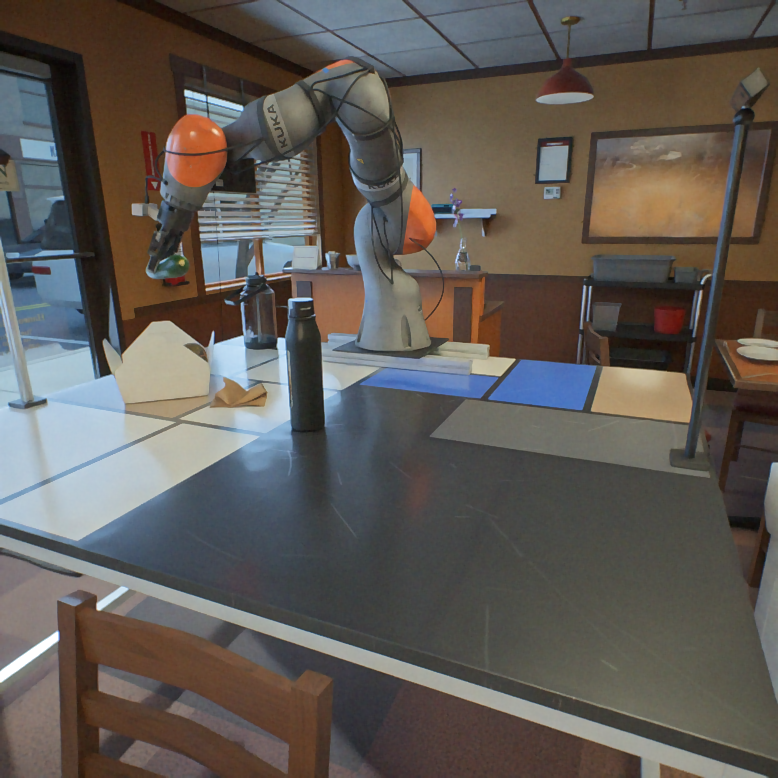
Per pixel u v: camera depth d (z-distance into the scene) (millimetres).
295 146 1277
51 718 1541
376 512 857
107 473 999
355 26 3419
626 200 4239
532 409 1310
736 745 475
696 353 4351
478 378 1567
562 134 4291
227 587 686
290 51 3894
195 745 673
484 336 2533
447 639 598
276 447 1106
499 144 4483
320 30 3470
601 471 988
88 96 2692
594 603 651
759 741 479
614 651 579
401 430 1188
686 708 511
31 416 1295
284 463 1033
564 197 4407
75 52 2614
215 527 820
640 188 4182
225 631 1860
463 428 1196
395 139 1292
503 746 1447
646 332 4044
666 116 4005
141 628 678
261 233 4090
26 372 1355
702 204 4059
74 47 2606
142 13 2927
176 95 3190
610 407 1319
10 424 1245
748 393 2766
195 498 906
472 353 1785
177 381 1392
